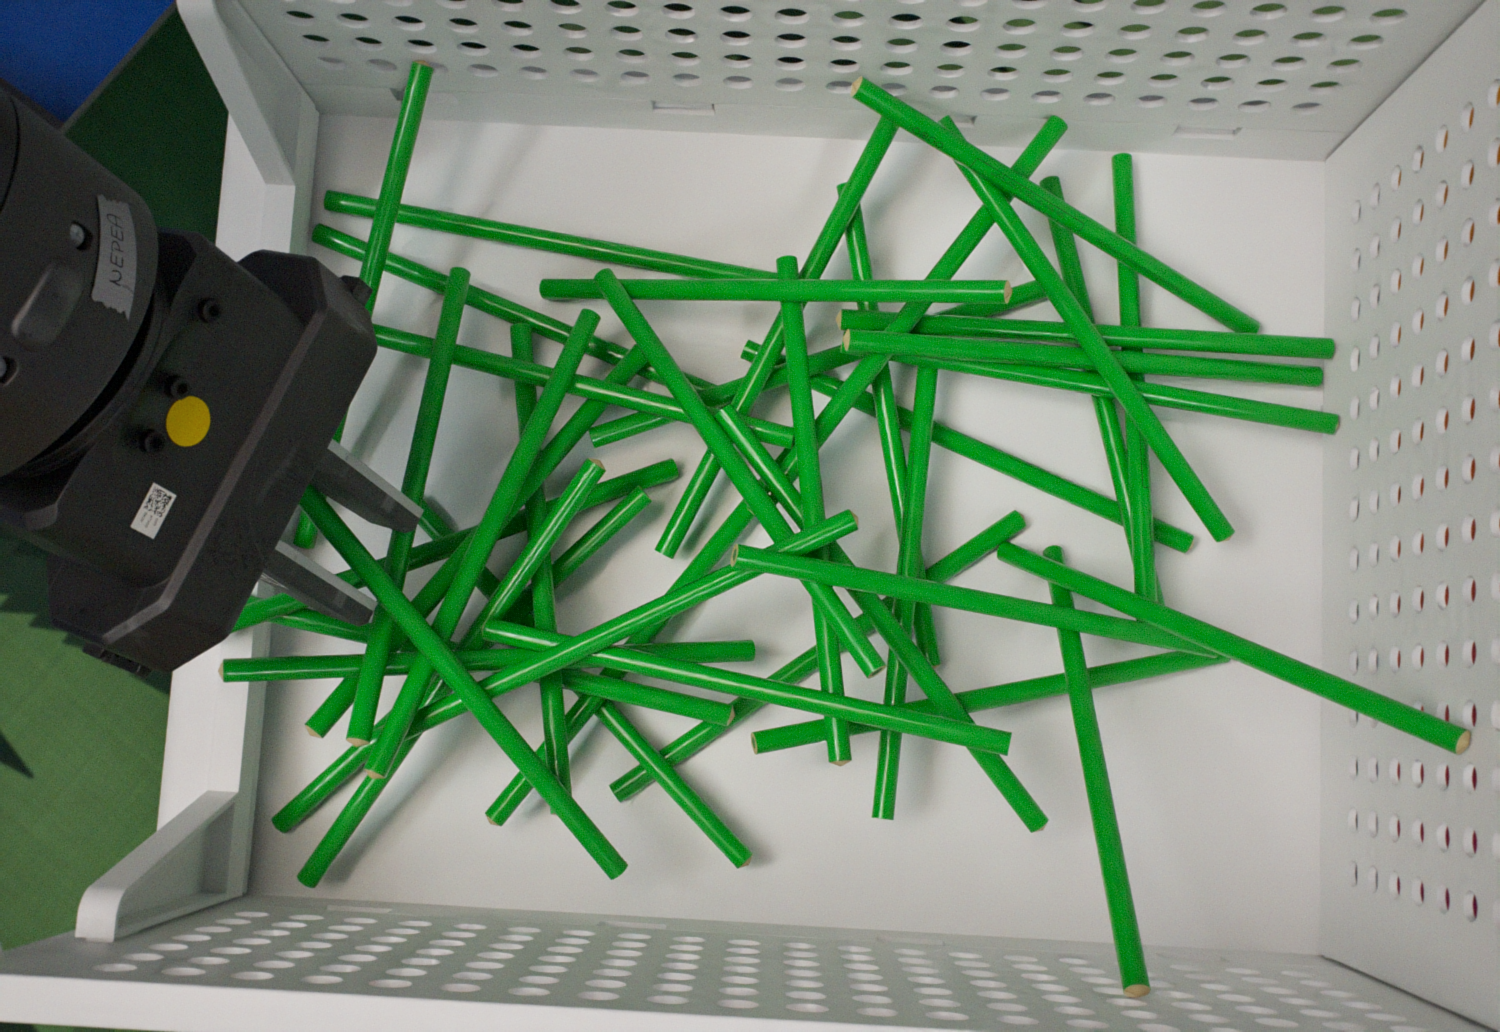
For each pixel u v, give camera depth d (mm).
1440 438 457
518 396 547
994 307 560
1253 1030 392
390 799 549
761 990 410
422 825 548
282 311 413
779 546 496
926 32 484
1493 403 426
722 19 483
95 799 561
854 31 486
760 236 573
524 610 539
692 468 562
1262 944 539
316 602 465
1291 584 554
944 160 576
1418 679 463
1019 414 563
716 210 575
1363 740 504
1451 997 430
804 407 521
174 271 389
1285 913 540
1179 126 551
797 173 576
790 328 528
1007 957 496
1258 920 540
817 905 542
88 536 379
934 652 540
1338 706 527
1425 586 462
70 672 567
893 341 524
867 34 488
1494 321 426
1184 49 486
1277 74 501
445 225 568
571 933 499
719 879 544
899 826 545
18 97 1200
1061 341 544
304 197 561
